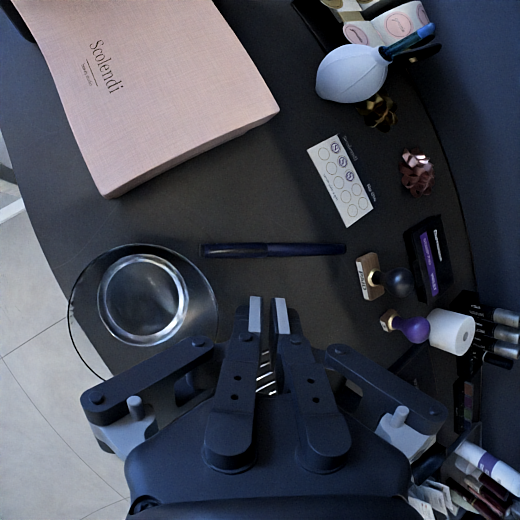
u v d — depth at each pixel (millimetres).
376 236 322
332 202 300
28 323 957
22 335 948
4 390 917
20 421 943
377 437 82
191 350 118
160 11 167
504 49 210
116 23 158
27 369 957
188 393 121
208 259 265
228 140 257
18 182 203
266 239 281
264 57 263
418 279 327
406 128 328
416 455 89
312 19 268
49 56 146
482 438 491
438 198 354
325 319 309
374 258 305
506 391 393
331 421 79
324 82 244
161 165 188
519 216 280
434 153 348
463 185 351
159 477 64
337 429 76
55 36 146
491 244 345
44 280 974
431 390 368
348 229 309
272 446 79
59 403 1011
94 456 1068
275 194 280
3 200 880
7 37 182
